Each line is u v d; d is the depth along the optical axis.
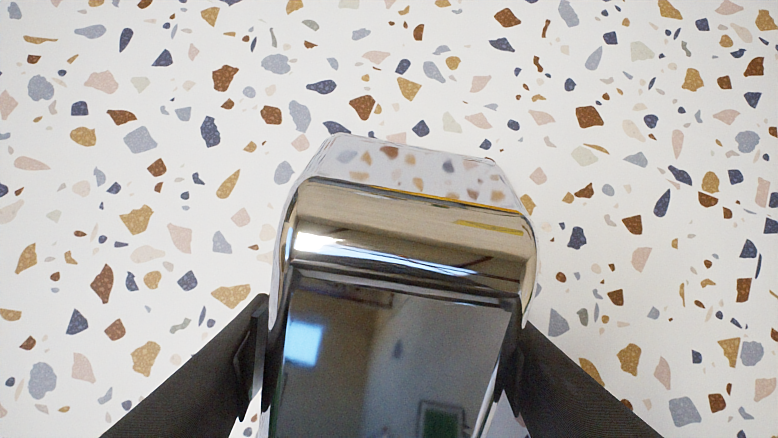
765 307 0.252
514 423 0.230
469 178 0.104
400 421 0.094
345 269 0.082
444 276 0.082
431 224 0.084
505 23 0.281
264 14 0.272
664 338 0.245
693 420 0.236
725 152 0.272
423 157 0.113
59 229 0.237
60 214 0.238
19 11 0.262
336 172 0.093
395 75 0.269
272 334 0.088
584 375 0.090
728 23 0.292
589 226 0.256
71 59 0.257
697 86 0.280
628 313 0.247
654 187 0.264
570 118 0.270
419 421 0.094
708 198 0.264
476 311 0.084
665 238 0.257
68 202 0.240
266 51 0.267
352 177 0.092
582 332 0.243
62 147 0.246
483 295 0.082
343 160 0.100
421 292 0.083
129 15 0.266
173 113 0.254
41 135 0.247
